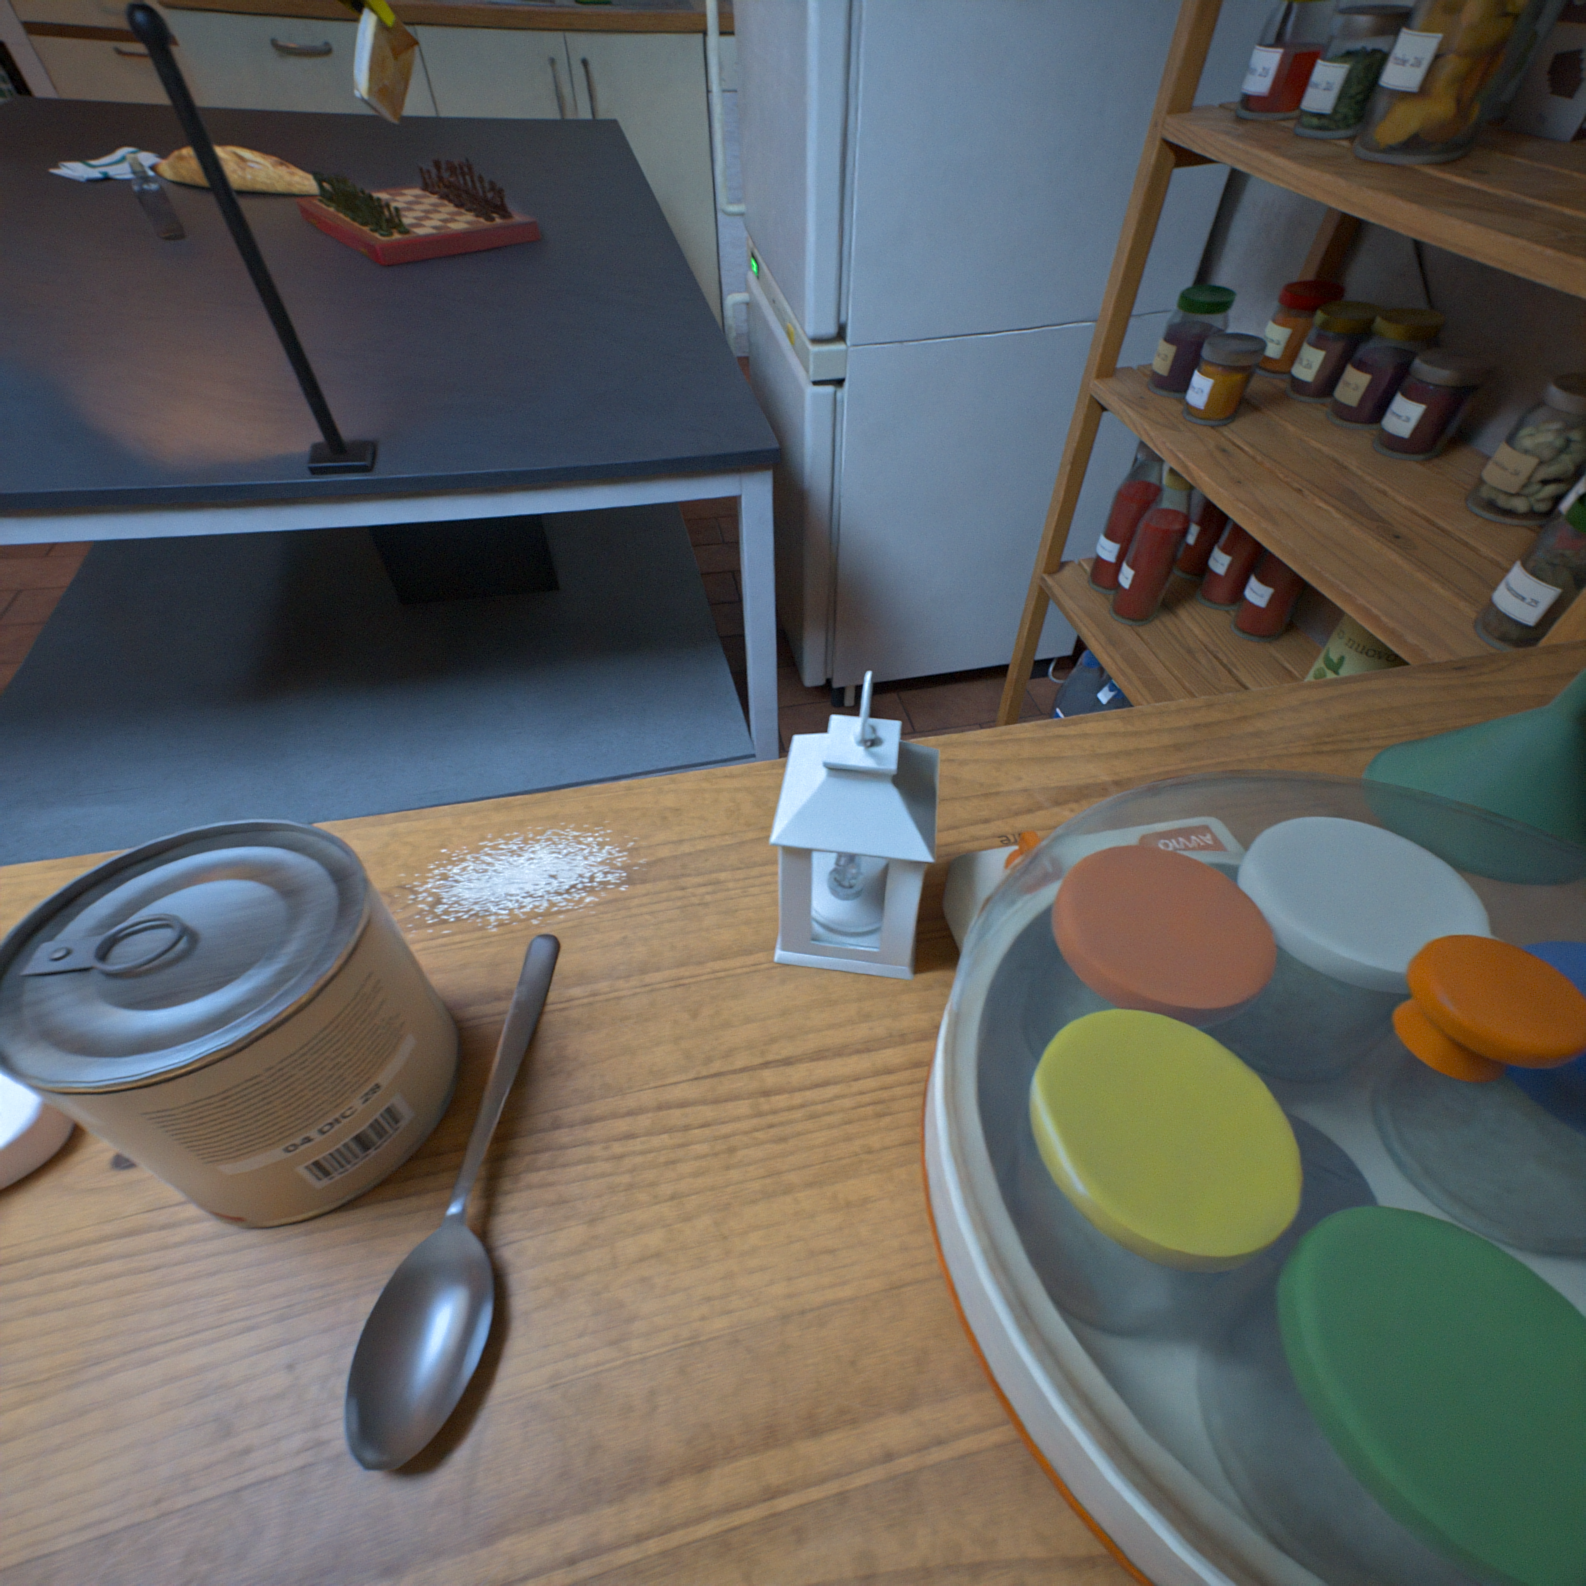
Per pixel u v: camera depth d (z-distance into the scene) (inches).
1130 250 45.08
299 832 12.80
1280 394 47.15
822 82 45.20
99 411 42.68
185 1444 11.72
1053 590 56.60
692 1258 12.96
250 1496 11.36
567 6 103.53
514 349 50.69
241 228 34.07
